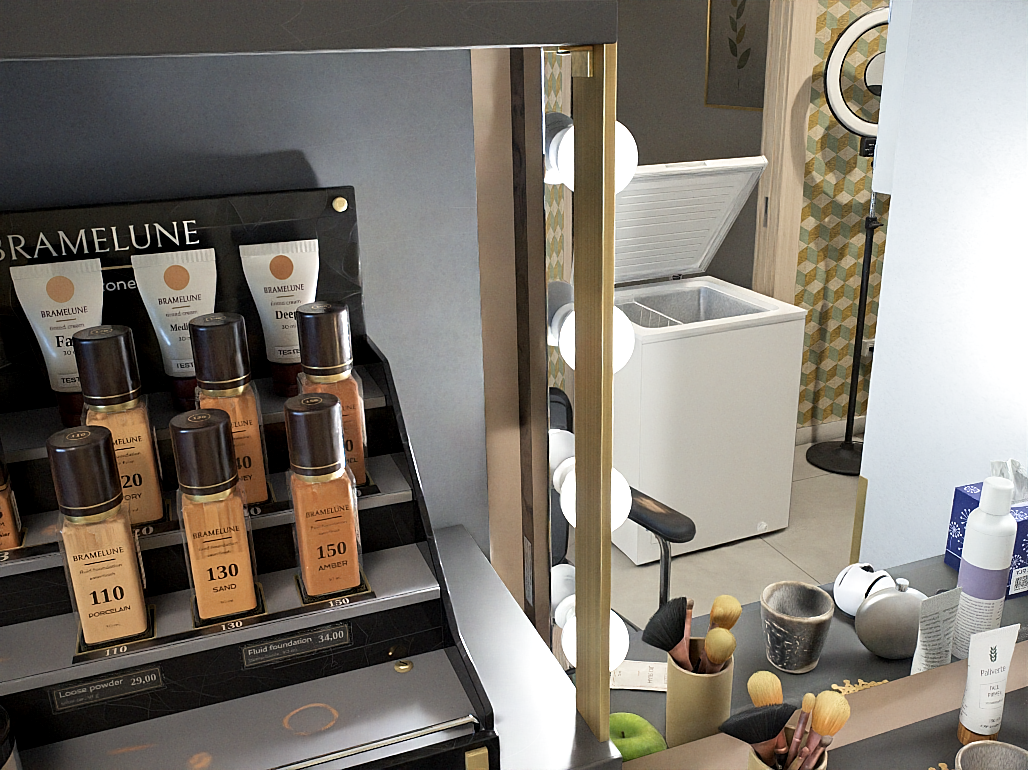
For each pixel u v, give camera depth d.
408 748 0.454
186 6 0.310
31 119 0.547
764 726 0.819
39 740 0.461
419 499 0.541
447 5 0.340
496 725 0.514
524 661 0.568
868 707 1.014
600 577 0.465
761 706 0.813
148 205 0.566
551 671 0.558
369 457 0.595
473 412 0.710
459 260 0.668
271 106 0.591
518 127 0.657
